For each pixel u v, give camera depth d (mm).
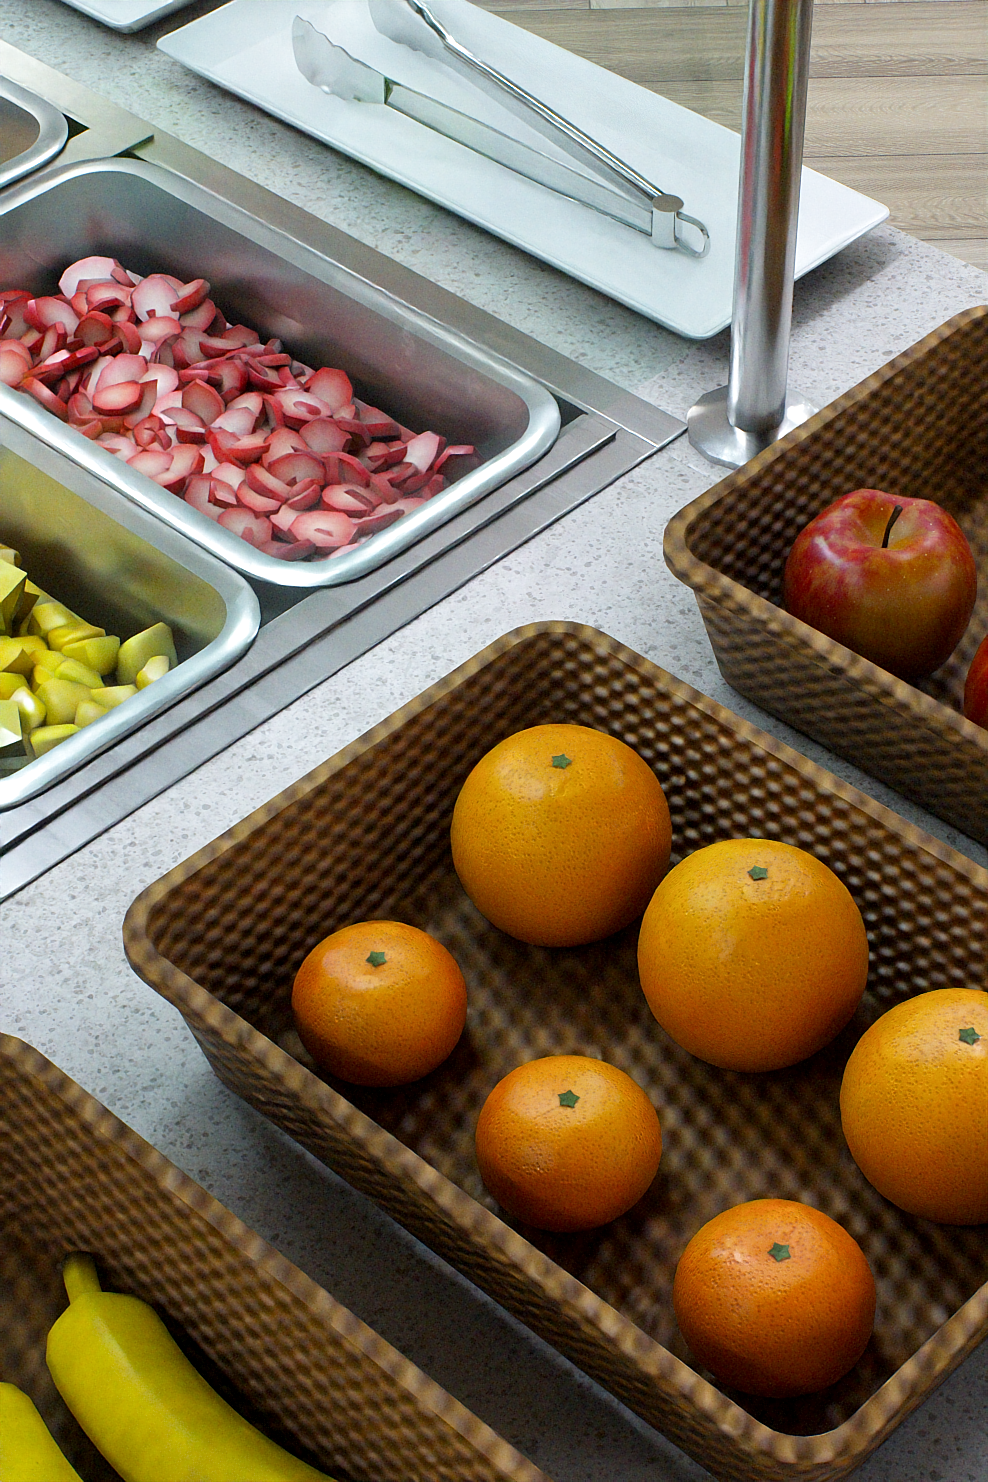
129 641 1188
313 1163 967
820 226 1345
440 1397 820
